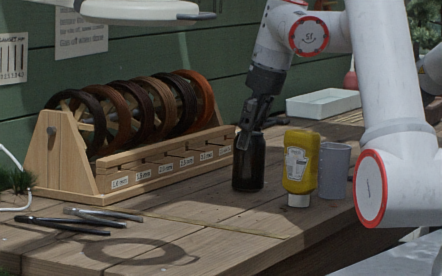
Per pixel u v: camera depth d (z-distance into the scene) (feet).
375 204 5.605
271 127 10.546
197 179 8.258
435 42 11.378
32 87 7.846
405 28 5.813
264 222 7.128
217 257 6.339
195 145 8.310
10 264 6.320
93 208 7.316
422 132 5.613
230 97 10.416
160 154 7.900
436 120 11.077
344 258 7.836
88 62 8.377
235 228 6.936
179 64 9.524
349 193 8.014
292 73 11.496
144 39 8.987
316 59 11.968
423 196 5.549
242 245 6.596
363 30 5.797
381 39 5.746
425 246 6.638
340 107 11.426
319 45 7.213
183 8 5.319
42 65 7.900
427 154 5.592
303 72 11.725
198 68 9.814
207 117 8.722
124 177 7.542
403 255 6.433
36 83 7.877
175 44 9.412
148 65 9.105
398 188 5.507
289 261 7.019
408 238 17.925
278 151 9.419
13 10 7.513
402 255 6.432
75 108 7.865
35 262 6.222
